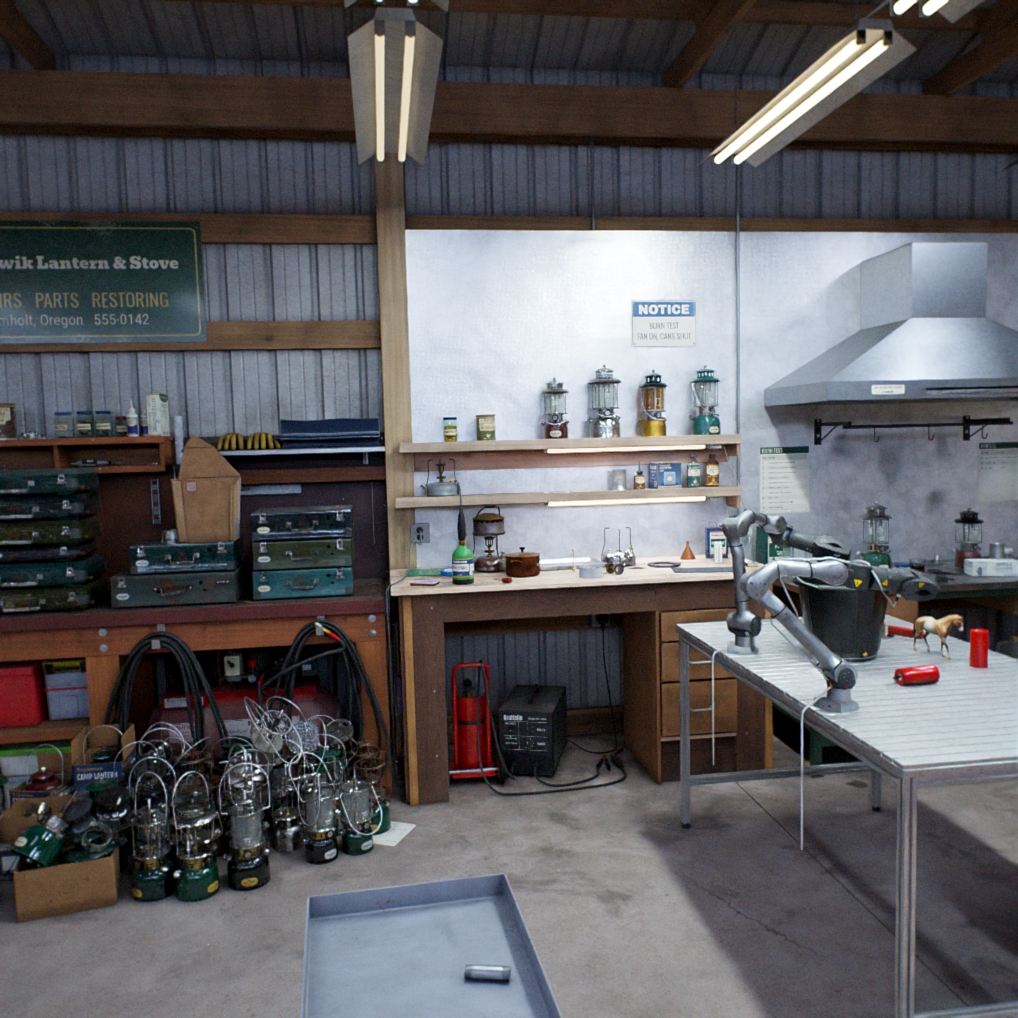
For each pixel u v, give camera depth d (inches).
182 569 158.16
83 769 146.78
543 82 183.51
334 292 181.15
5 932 120.69
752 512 124.42
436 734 158.83
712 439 180.86
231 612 156.44
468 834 146.88
